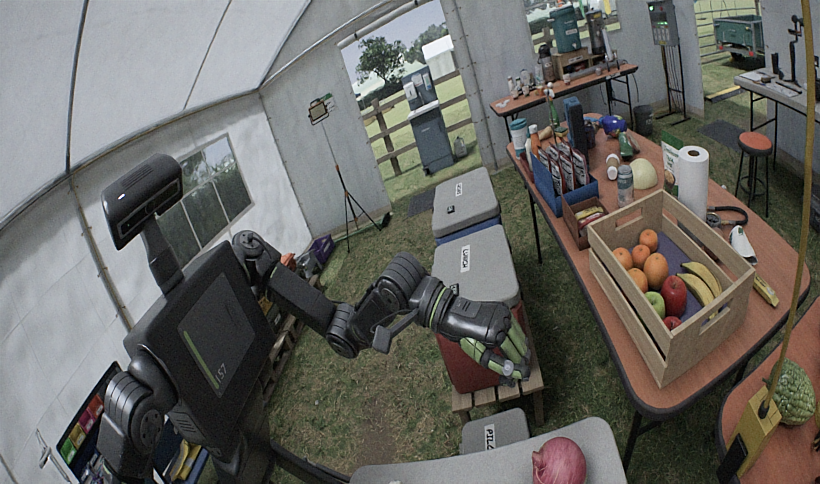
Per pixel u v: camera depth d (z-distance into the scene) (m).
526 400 1.344
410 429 1.503
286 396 2.084
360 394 1.849
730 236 0.497
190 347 0.422
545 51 2.897
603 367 1.230
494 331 0.372
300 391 2.078
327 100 3.747
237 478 0.551
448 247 1.400
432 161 4.821
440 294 0.431
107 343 1.299
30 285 0.704
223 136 2.998
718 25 3.013
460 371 1.138
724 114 2.212
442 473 0.537
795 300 0.109
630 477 0.800
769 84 0.873
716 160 1.788
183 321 0.420
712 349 0.388
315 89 3.719
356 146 3.943
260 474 0.727
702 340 0.379
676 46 2.508
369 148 3.933
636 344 0.527
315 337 2.587
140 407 0.289
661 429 0.838
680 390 0.392
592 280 0.747
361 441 1.549
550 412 1.227
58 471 0.569
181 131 2.377
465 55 3.358
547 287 1.852
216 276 0.527
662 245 0.671
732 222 0.537
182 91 2.229
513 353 0.365
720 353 0.370
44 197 0.879
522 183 3.183
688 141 2.252
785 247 0.347
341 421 1.718
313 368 2.245
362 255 3.554
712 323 0.367
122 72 1.317
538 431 1.187
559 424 1.159
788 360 0.181
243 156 3.313
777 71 0.869
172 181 0.433
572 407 1.176
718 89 2.720
